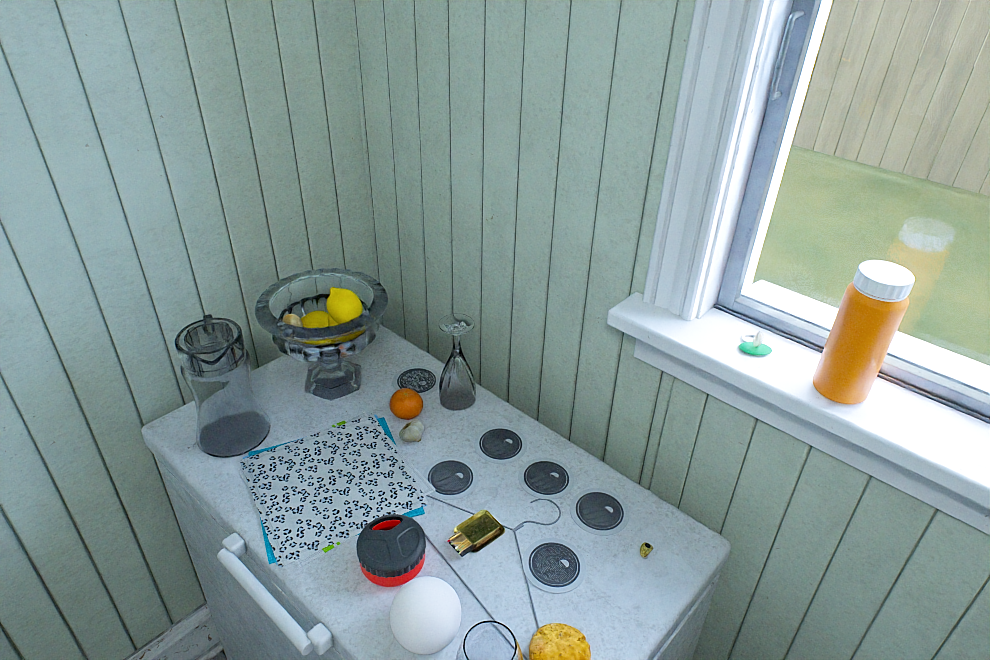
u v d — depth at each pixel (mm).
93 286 1233
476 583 1048
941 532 987
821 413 939
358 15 1374
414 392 1331
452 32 1223
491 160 1288
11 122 1044
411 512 1150
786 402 969
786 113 947
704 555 1100
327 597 1024
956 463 863
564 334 1349
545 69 1119
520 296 1391
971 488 844
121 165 1182
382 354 1506
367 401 1380
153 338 1357
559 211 1225
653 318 1110
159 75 1170
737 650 1387
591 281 1242
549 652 941
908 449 882
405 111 1397
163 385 1417
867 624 1143
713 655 1446
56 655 1496
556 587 1043
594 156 1124
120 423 1380
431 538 1113
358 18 1378
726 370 1016
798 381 987
